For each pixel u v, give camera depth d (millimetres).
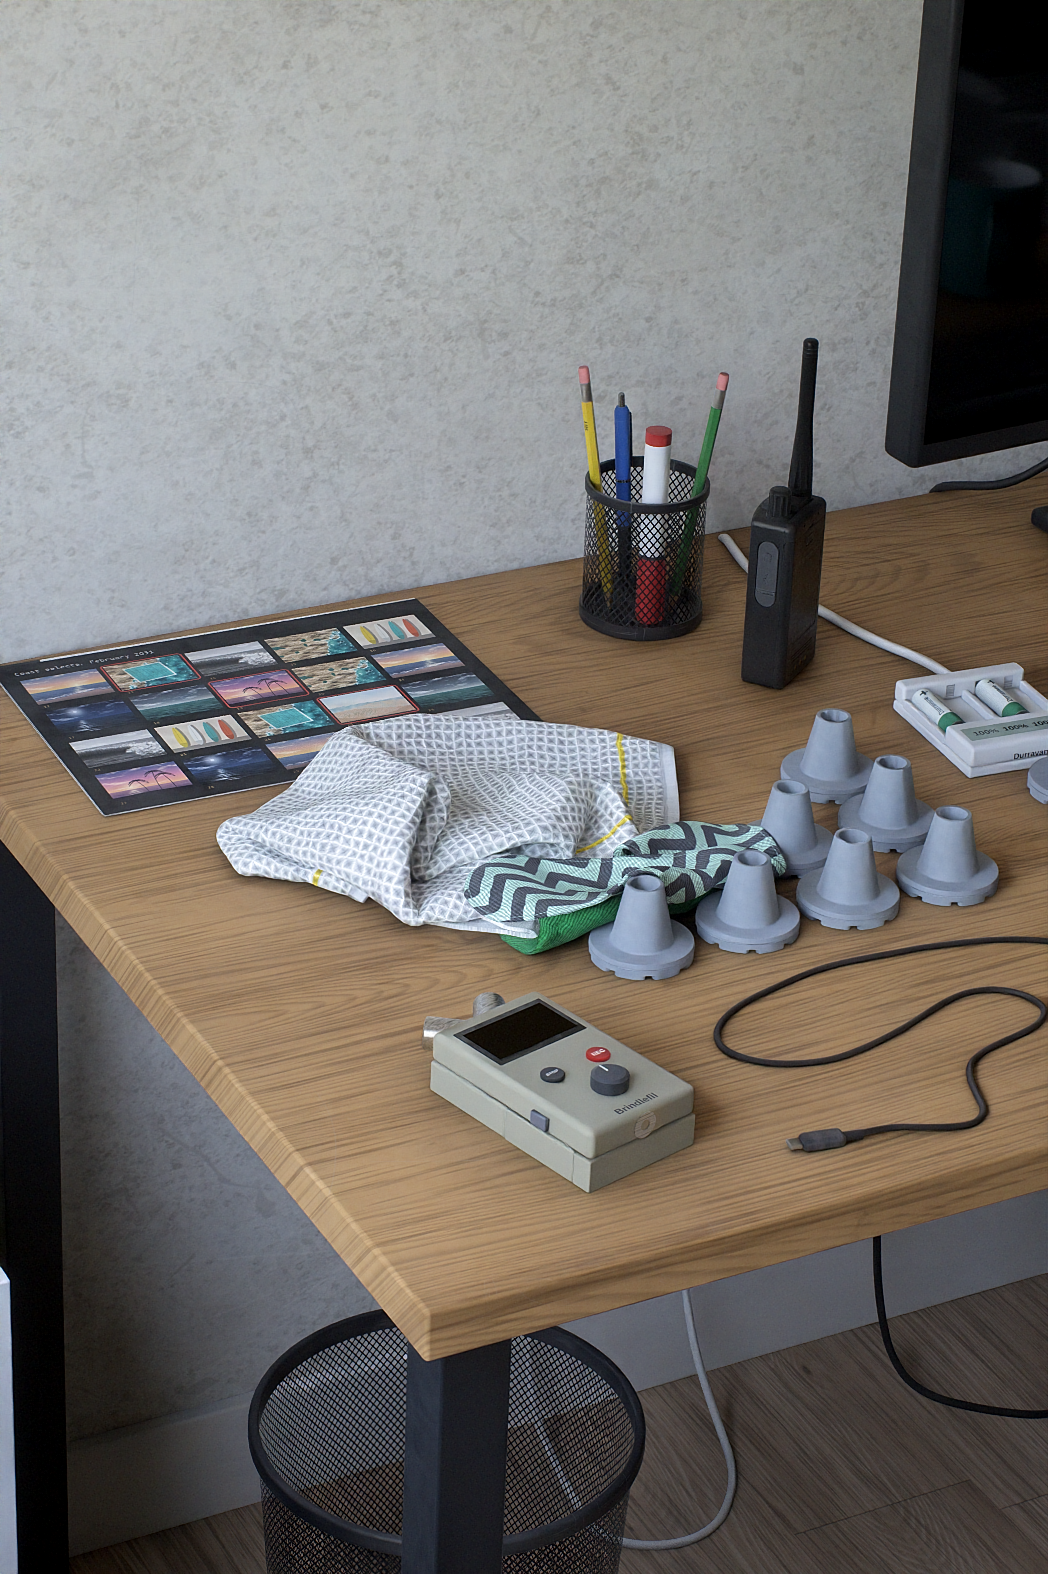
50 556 2465
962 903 2218
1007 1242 3147
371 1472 2661
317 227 2453
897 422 2507
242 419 2488
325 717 2401
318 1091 2018
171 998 2097
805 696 2456
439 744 2350
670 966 2132
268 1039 2063
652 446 2475
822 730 2325
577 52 2488
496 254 2525
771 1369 3055
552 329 2571
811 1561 2847
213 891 2204
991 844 2288
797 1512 2897
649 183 2557
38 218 2359
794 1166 1971
